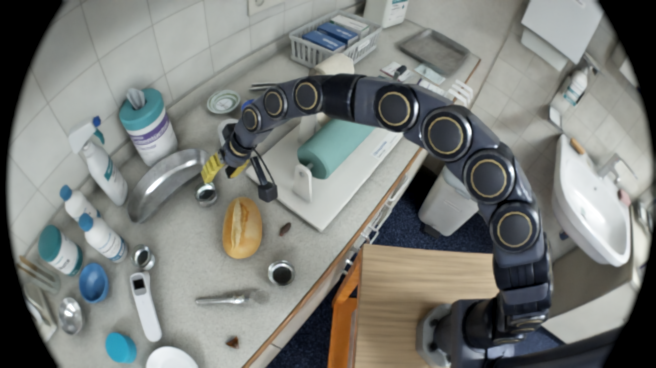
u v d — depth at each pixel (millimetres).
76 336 391
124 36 451
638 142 707
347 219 635
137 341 432
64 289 440
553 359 272
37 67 286
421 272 721
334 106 317
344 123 583
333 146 555
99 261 501
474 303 500
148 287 467
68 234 514
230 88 824
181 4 527
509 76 1080
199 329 474
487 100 1243
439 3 1068
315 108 332
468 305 499
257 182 643
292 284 548
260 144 719
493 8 919
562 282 1268
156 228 569
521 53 964
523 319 288
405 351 608
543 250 230
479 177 243
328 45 835
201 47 673
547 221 1395
